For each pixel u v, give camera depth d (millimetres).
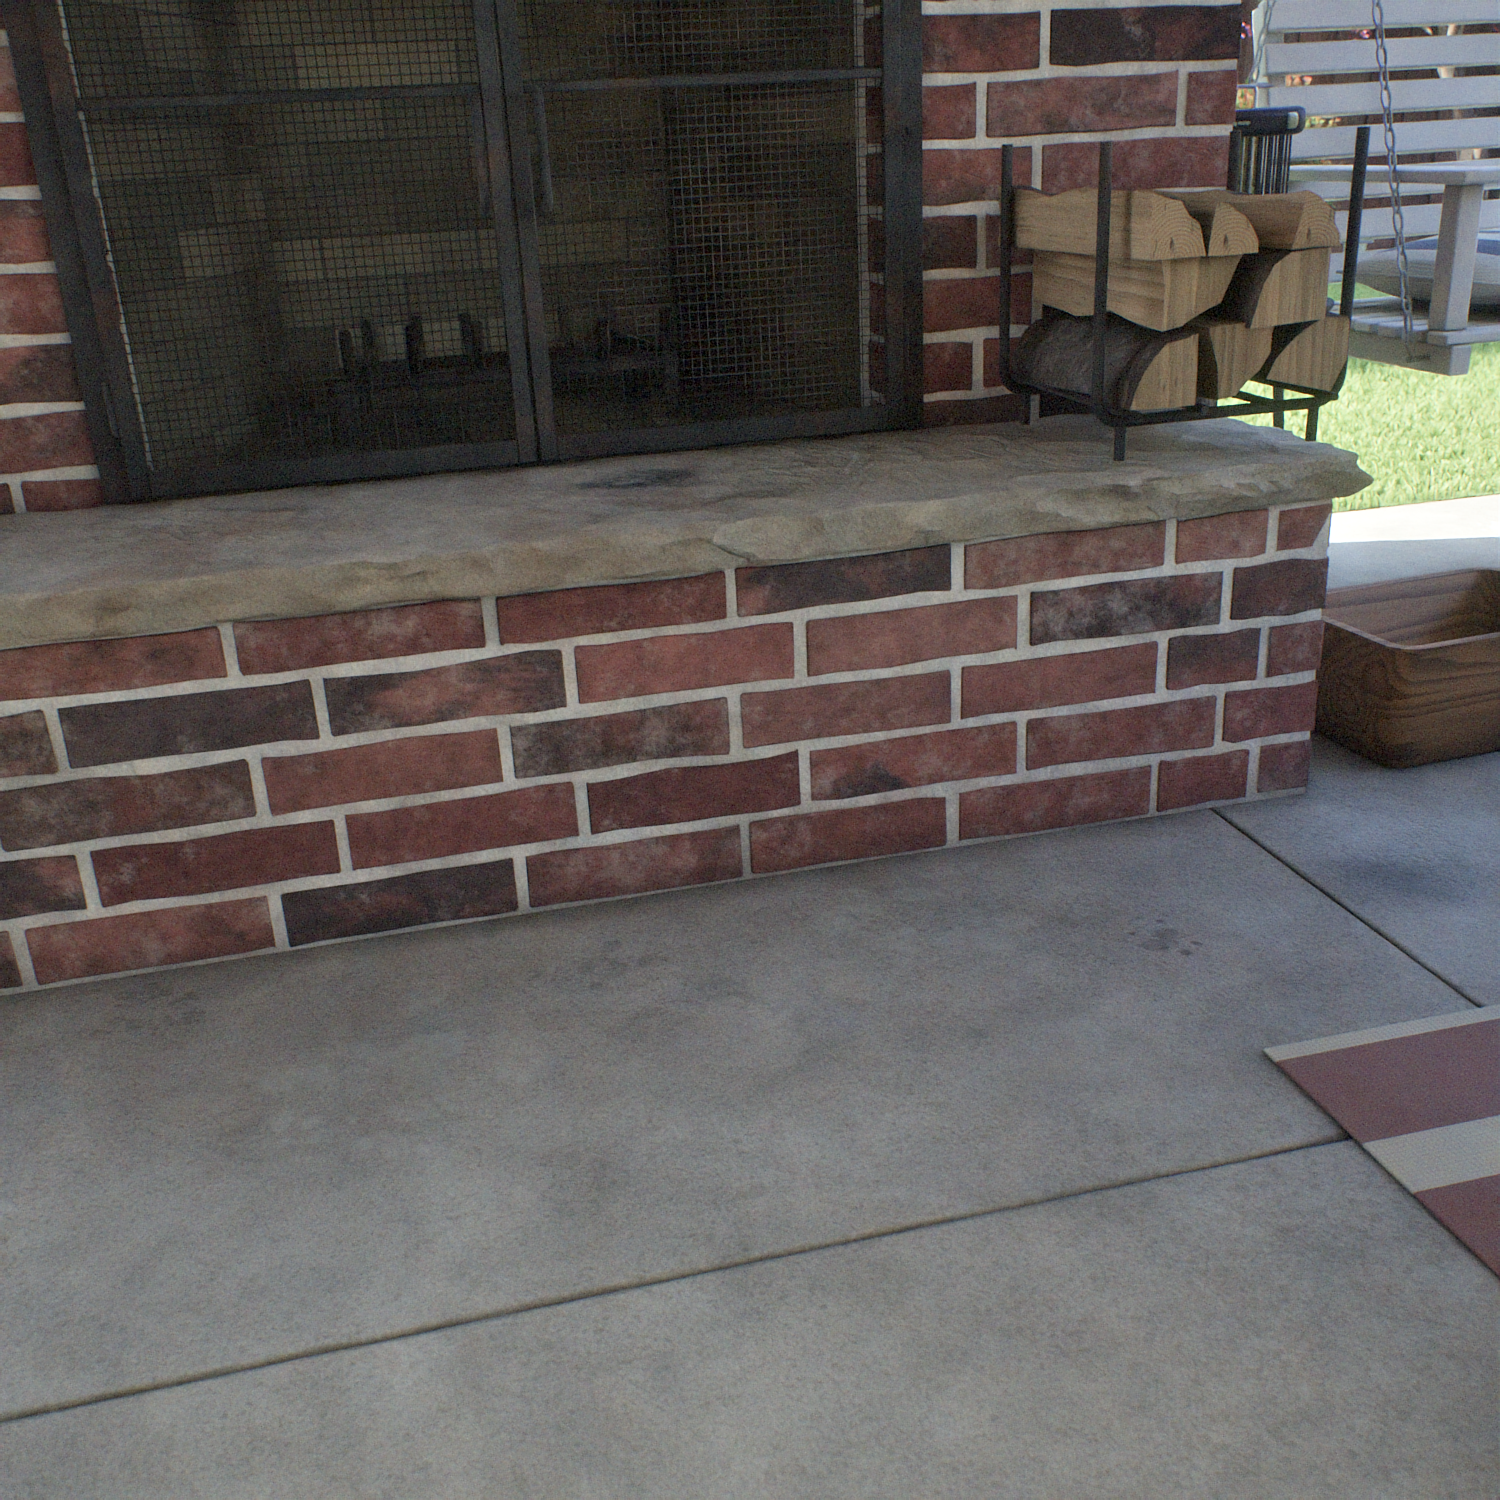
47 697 1498
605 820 1686
